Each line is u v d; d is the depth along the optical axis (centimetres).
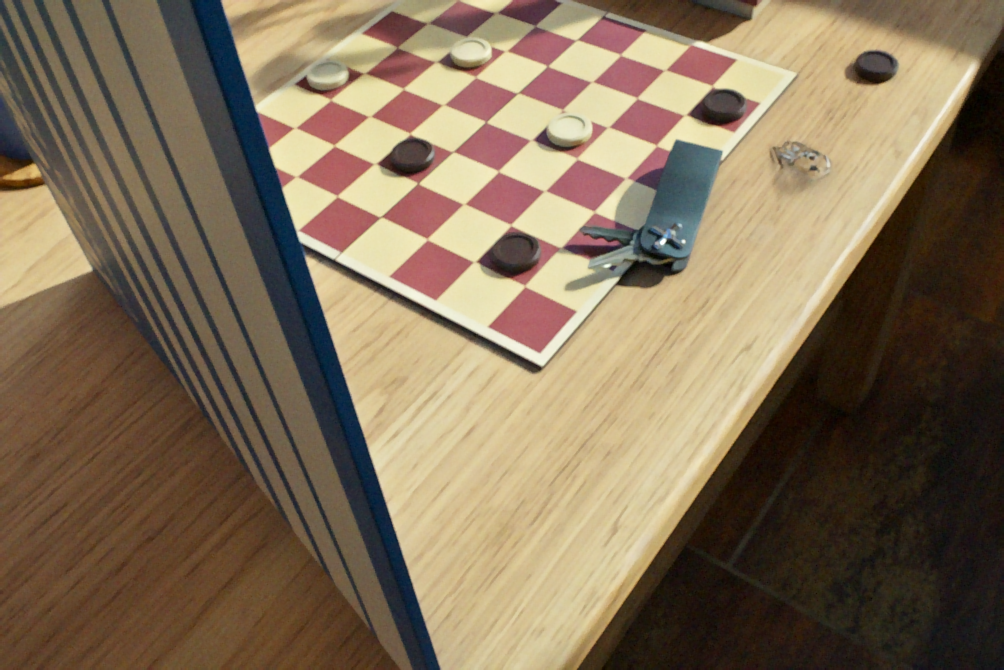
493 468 42.4
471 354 46.5
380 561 26.6
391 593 28.1
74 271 52.2
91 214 37.7
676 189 49.8
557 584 38.7
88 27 19.6
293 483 32.5
